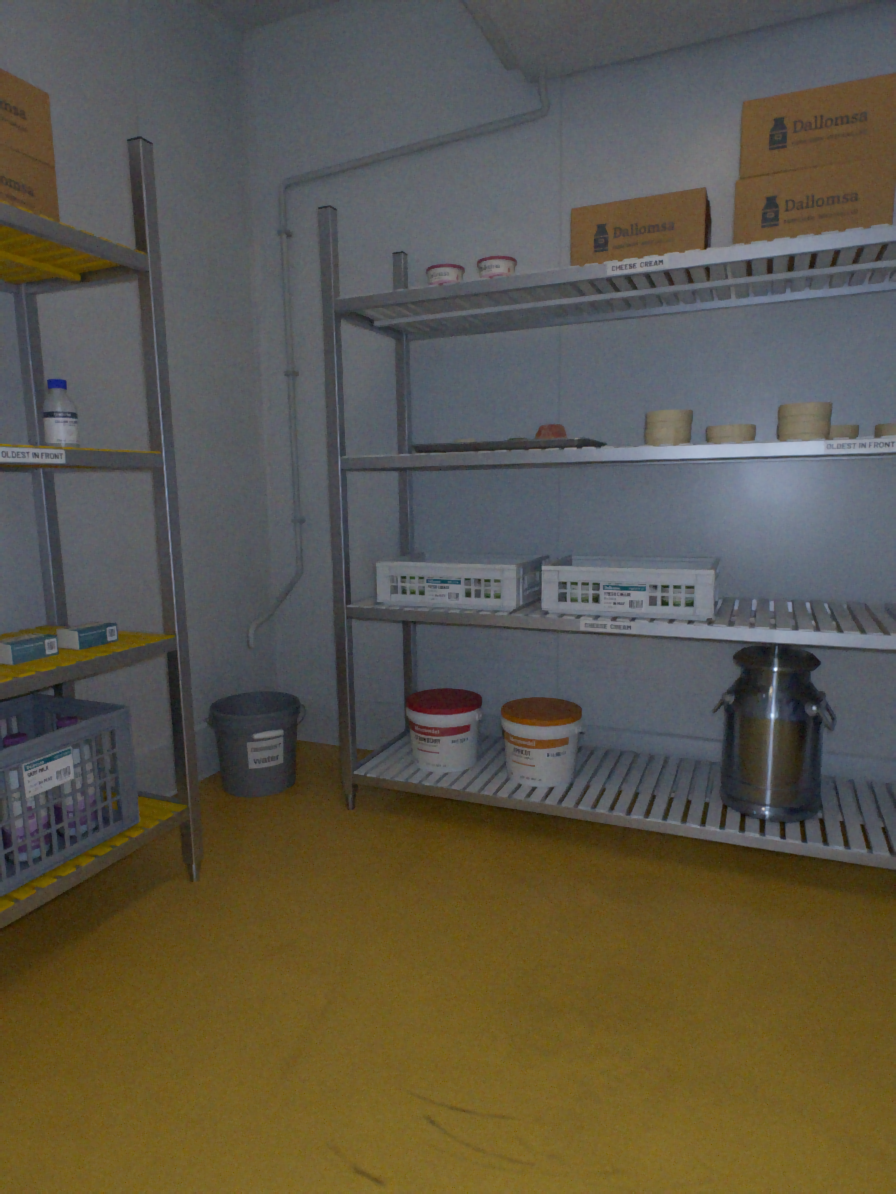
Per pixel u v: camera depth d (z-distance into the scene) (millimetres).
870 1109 1096
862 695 2022
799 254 1508
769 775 1740
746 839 1711
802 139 1532
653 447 1663
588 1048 1224
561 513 2274
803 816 1748
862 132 1493
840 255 1580
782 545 2044
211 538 2425
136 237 1542
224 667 2514
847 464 1954
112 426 2040
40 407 1741
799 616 1749
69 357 1905
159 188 2155
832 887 1695
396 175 2319
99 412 1998
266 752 2231
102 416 2008
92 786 1504
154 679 2224
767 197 1569
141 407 2131
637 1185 983
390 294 1855
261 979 1412
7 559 1774
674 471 2126
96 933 1569
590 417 2196
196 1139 1065
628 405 2149
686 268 1592
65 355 1894
